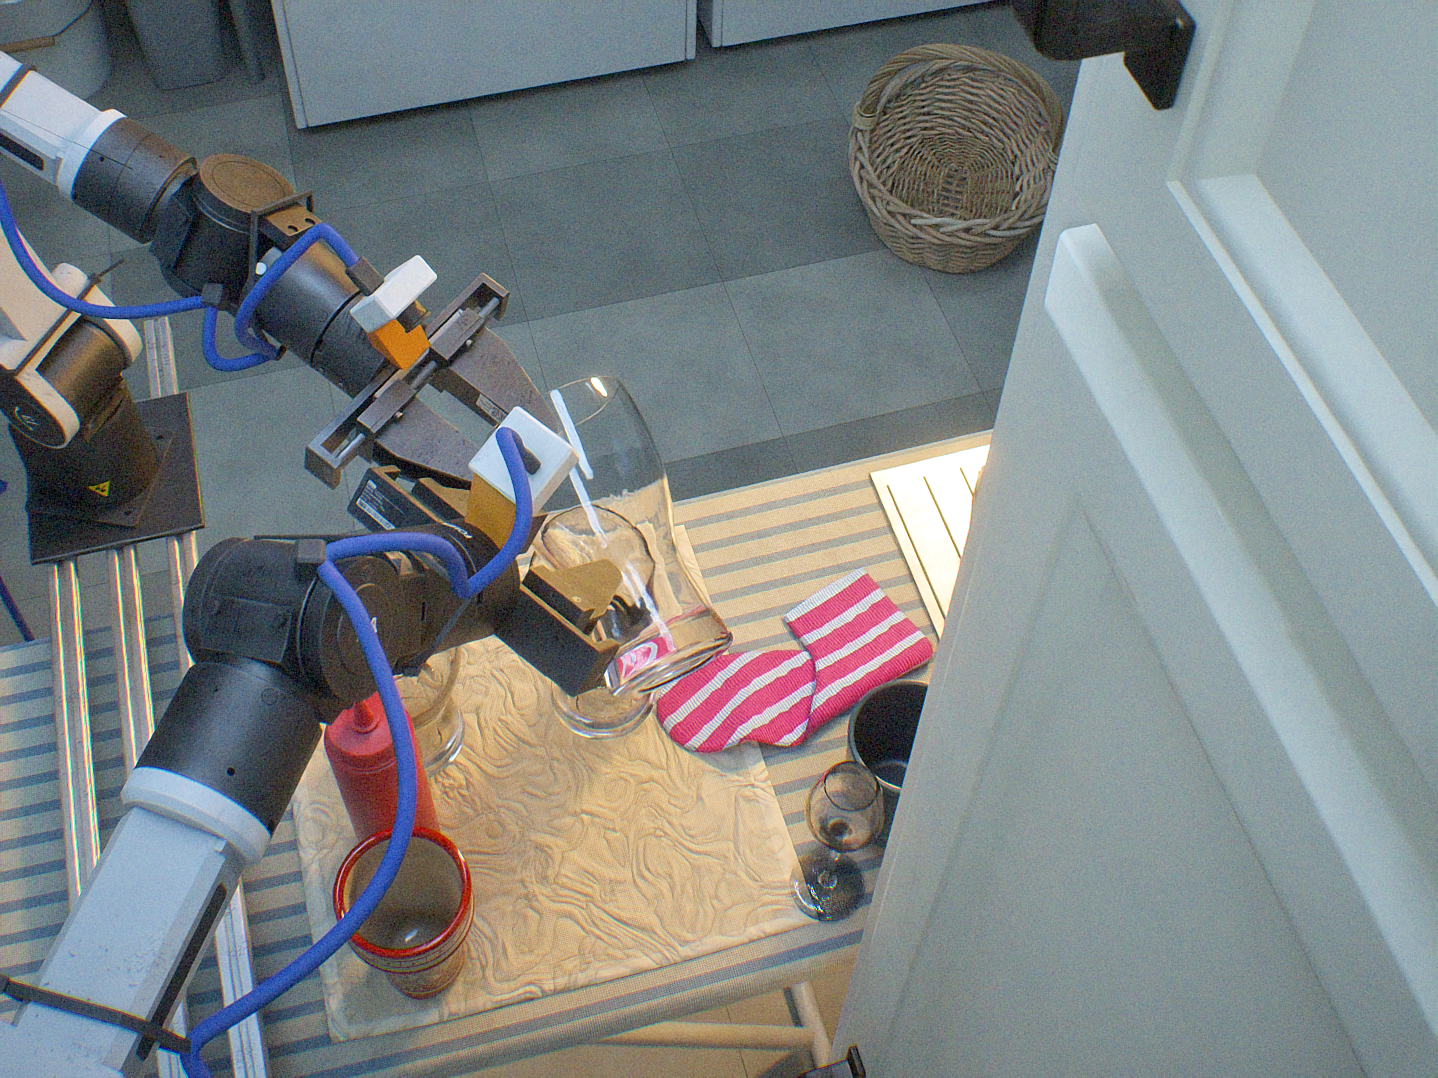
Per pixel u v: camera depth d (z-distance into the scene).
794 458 2.341
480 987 1.005
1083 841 0.442
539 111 2.824
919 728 0.625
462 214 2.656
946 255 2.522
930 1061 0.651
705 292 2.551
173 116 2.803
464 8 2.658
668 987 1.009
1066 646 0.425
